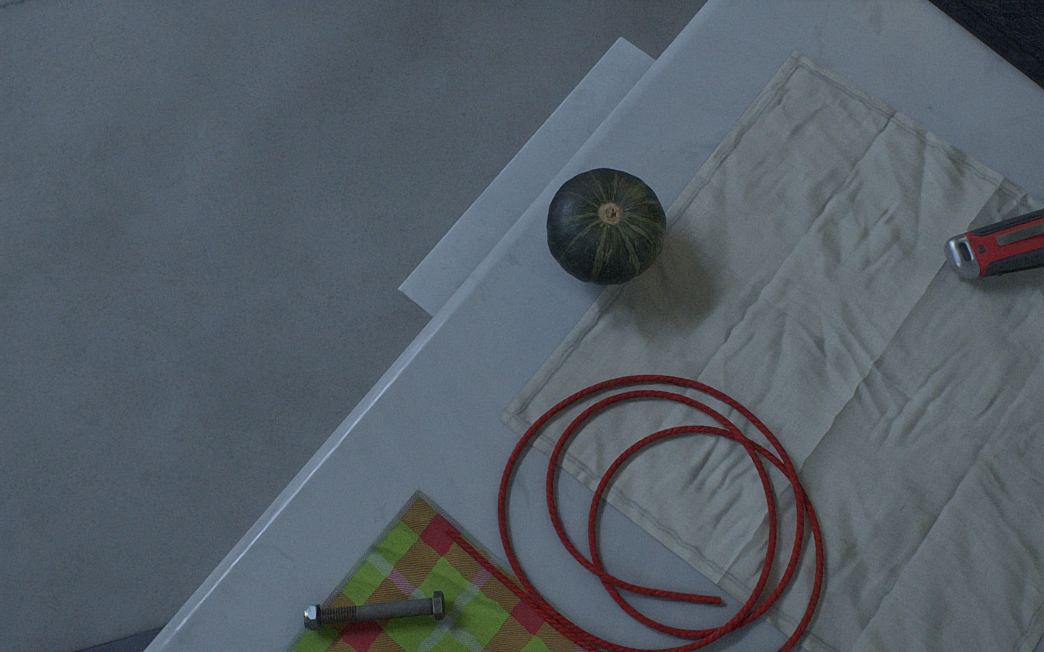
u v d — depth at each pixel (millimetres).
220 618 625
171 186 1652
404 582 626
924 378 647
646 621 610
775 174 691
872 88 706
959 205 678
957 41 714
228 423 1537
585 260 625
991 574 612
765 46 719
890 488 629
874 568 616
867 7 724
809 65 713
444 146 1651
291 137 1668
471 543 630
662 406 649
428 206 1623
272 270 1604
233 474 1515
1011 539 617
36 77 1720
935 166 687
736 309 665
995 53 710
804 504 625
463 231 710
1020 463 630
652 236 629
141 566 1483
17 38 1743
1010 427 636
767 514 626
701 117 706
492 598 621
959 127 695
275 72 1703
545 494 638
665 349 660
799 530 619
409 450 649
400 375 664
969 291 662
